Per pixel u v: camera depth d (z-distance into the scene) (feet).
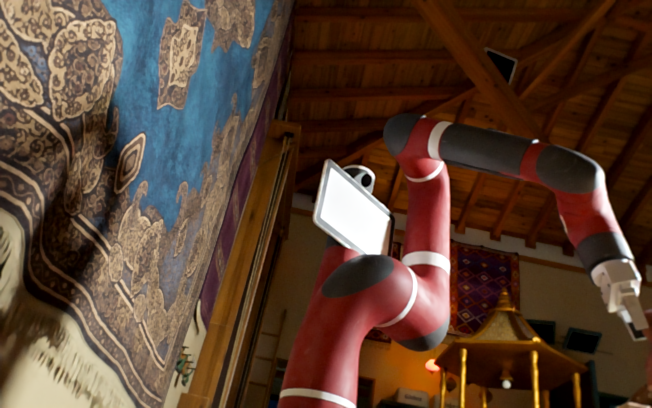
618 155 19.233
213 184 8.307
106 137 4.243
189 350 9.890
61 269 3.914
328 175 3.657
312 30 15.729
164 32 5.007
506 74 15.979
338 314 3.129
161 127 5.269
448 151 3.678
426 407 17.019
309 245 20.874
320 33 15.857
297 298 19.606
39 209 3.261
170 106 5.414
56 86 3.218
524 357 8.210
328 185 3.627
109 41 3.725
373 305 3.196
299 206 21.830
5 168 2.874
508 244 21.772
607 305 3.184
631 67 15.741
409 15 15.211
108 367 5.224
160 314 6.707
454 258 21.020
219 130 7.963
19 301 3.493
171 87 5.363
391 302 3.239
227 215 10.134
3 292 3.149
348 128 19.047
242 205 11.744
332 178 3.682
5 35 2.766
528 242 21.788
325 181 3.613
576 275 21.268
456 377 18.549
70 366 4.712
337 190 3.689
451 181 20.976
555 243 21.960
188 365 9.350
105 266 4.556
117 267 4.938
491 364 8.709
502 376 8.731
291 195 16.363
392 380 18.282
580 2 16.024
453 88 18.377
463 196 21.333
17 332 3.534
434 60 16.740
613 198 20.370
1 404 3.690
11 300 3.337
